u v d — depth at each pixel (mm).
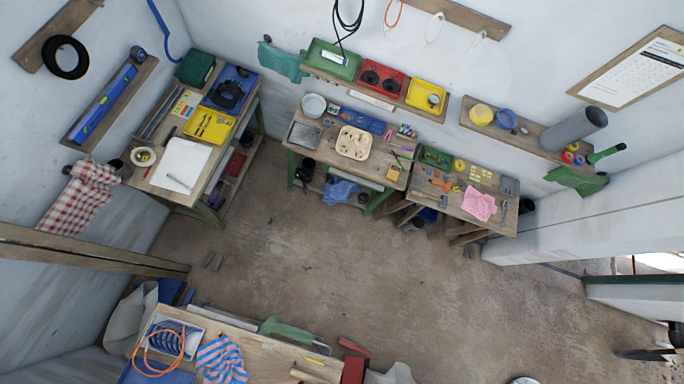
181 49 1689
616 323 2647
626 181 1599
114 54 1264
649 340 2652
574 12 1012
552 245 1915
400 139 1845
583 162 1451
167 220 2222
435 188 1864
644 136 1391
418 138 1952
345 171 1784
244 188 2418
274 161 2550
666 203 1383
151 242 2135
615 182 1656
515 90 1373
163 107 1606
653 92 1173
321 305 2224
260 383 1320
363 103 1796
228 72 1768
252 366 1336
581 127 1273
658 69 1088
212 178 1620
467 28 1155
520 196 2232
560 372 2400
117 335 1829
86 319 1725
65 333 1593
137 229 1901
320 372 1379
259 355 1356
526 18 1075
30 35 939
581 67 1179
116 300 1961
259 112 2103
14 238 957
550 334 2494
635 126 1355
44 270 1311
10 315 1229
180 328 1331
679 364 2627
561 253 1907
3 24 864
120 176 1410
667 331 2548
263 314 2129
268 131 2535
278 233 2346
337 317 2217
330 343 2148
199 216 2121
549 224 1999
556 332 2510
